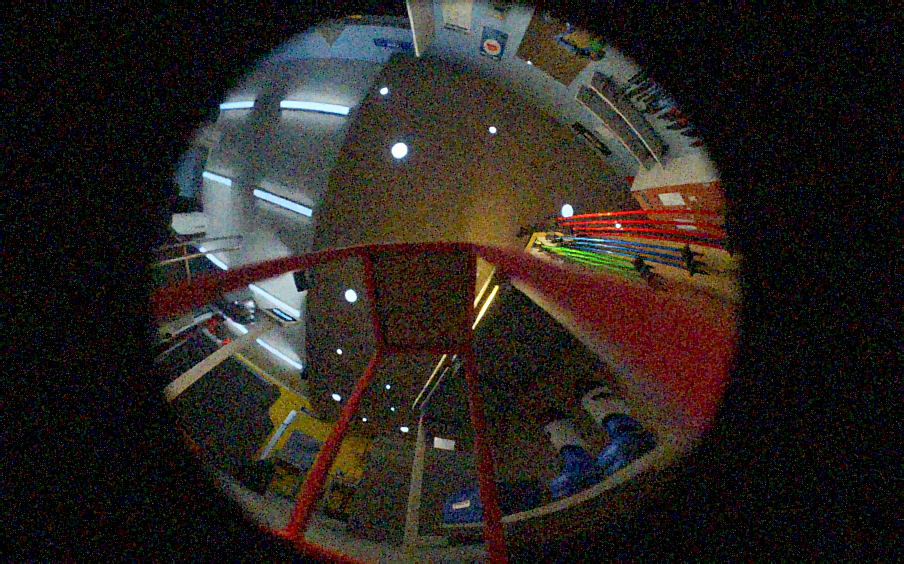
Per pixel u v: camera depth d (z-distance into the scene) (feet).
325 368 9.526
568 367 2.301
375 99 4.470
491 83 4.210
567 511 0.976
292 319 3.509
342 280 7.318
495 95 4.433
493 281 2.227
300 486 6.038
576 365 2.175
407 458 4.769
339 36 2.193
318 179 6.260
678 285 1.069
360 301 7.700
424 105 4.675
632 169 4.309
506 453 2.467
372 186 5.881
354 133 5.007
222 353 1.739
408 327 1.883
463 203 6.160
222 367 3.513
